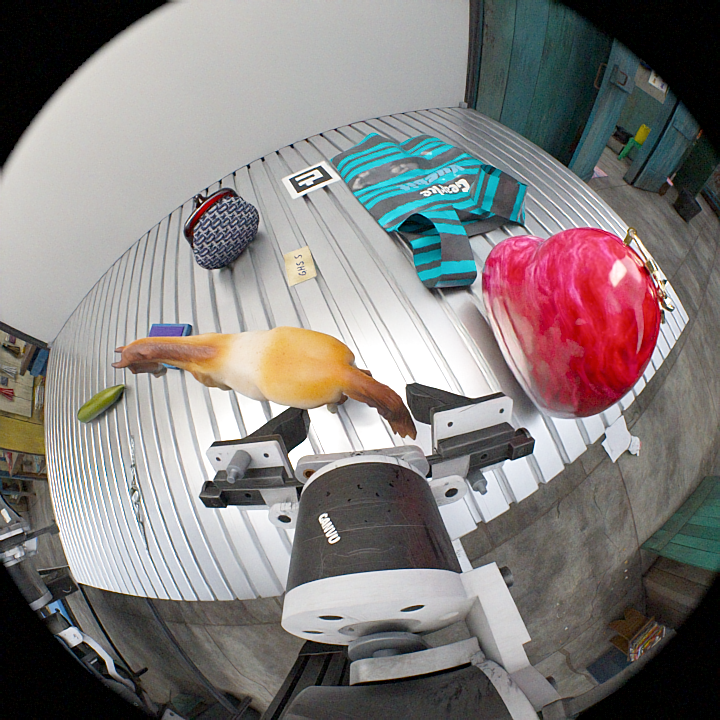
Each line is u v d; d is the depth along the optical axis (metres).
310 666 0.141
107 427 0.290
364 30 0.206
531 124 0.651
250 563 0.211
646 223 1.144
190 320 0.314
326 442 0.243
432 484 0.093
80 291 0.407
